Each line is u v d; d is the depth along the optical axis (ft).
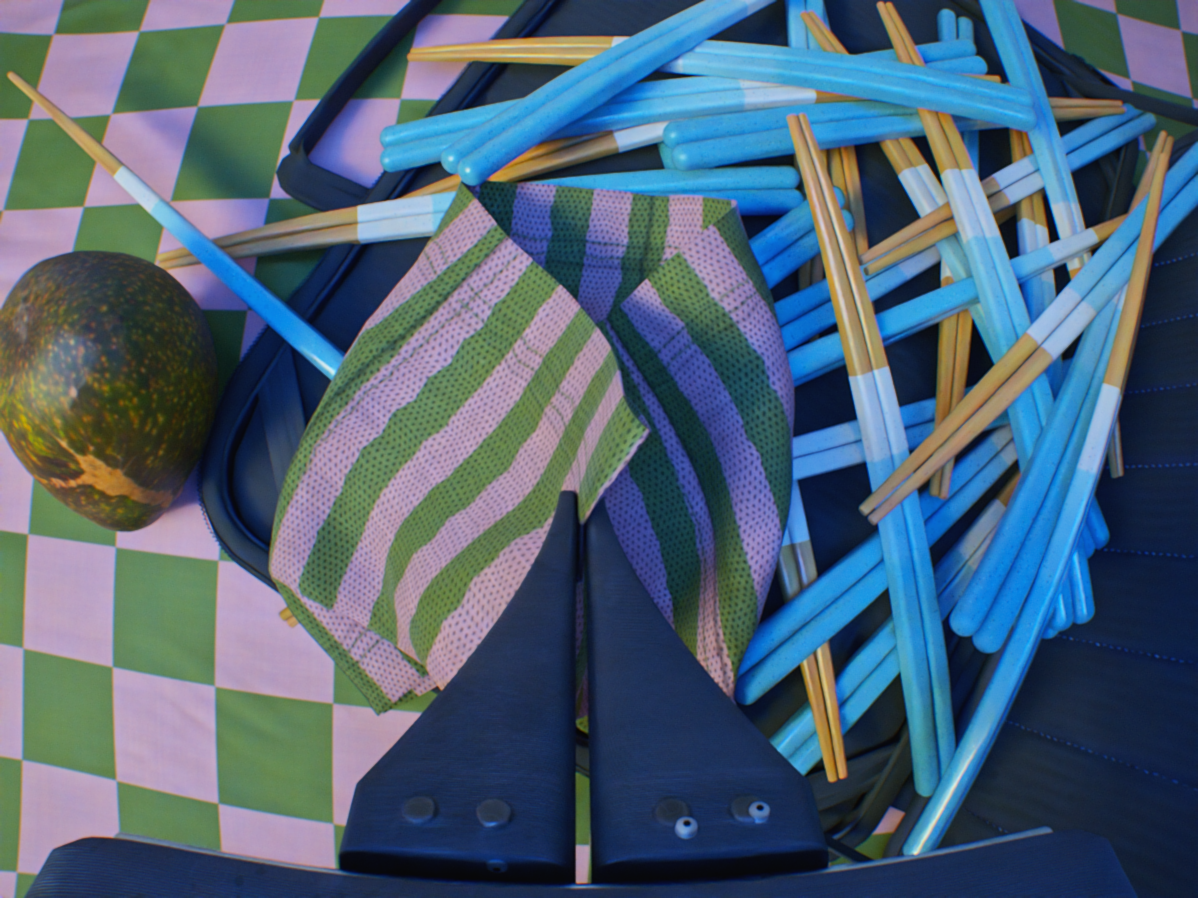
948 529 0.815
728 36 0.867
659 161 0.836
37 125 0.807
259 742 0.751
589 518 0.499
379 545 0.688
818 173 0.657
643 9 0.865
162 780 0.731
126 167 0.703
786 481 0.659
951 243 0.762
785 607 0.714
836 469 0.752
